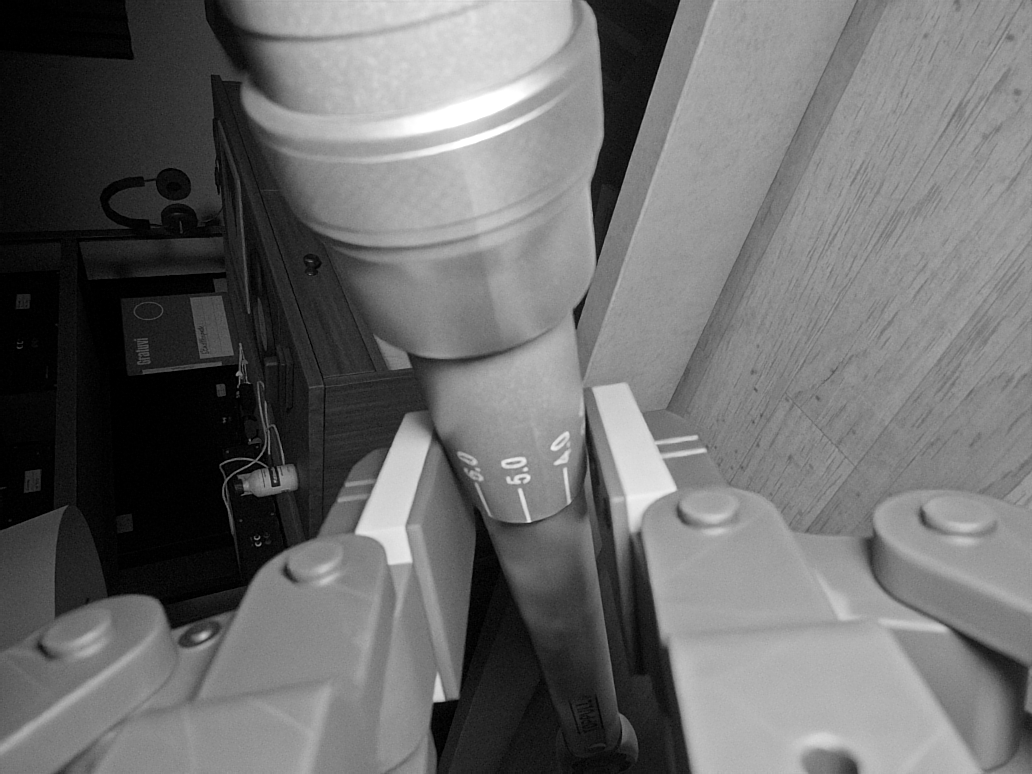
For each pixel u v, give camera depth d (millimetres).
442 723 3953
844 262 252
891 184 231
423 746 66
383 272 57
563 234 60
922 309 228
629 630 73
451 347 63
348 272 61
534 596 113
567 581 110
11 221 2198
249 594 59
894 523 56
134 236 1844
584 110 52
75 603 924
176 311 1911
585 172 58
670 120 236
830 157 251
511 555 104
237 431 2625
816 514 280
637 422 85
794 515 290
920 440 235
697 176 256
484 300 59
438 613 72
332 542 63
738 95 239
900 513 57
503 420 76
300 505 1203
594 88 54
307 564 60
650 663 67
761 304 291
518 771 632
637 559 65
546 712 555
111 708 52
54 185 2180
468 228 52
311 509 1107
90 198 2250
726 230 283
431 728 4200
